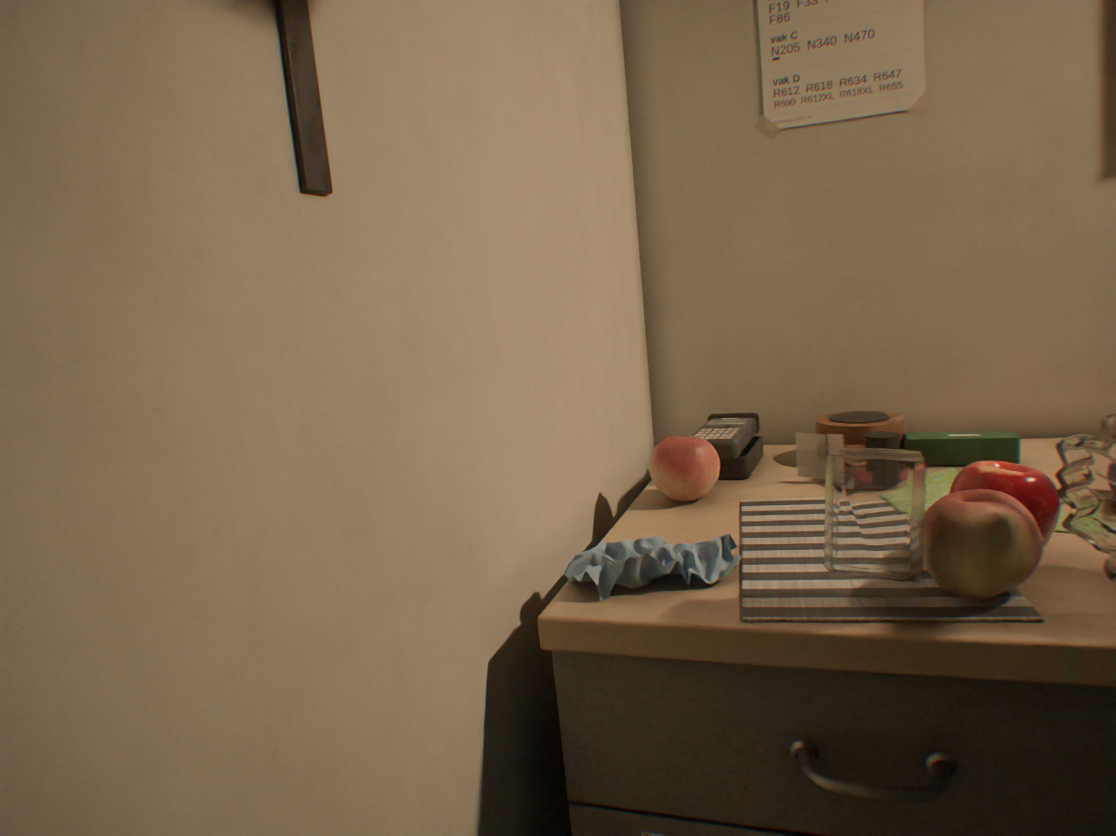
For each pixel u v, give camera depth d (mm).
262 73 377
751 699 571
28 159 262
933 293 1019
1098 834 507
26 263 261
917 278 1022
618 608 596
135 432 302
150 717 303
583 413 857
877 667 515
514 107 692
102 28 291
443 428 546
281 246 388
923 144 988
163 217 318
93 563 282
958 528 525
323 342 419
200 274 336
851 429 936
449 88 571
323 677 409
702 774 598
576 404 835
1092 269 952
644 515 833
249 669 357
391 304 486
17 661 253
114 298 294
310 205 411
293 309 396
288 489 388
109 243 293
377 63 478
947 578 532
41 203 266
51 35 271
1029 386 1003
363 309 456
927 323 1029
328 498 419
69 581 273
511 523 656
